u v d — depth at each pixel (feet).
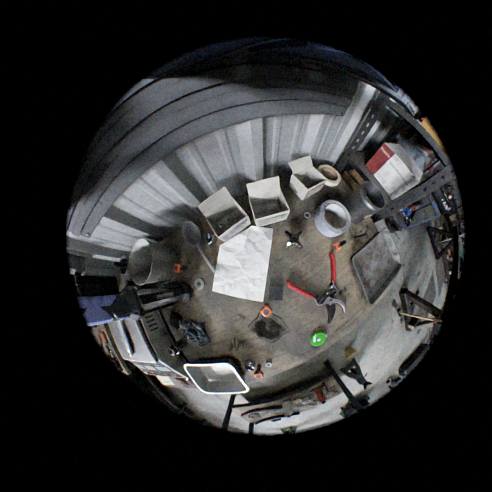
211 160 0.795
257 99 0.400
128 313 0.280
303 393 1.747
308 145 1.044
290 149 1.077
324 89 0.392
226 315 0.877
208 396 1.966
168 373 0.448
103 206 0.333
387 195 1.028
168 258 0.864
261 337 0.822
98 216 0.329
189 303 0.892
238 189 1.314
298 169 1.035
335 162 1.539
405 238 4.097
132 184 0.496
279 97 0.418
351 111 0.691
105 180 0.246
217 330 0.830
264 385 2.432
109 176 0.255
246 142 0.751
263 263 1.005
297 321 0.864
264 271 0.986
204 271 0.983
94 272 0.539
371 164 1.056
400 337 2.484
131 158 0.303
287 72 0.260
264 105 0.466
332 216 1.136
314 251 1.037
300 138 0.966
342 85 0.327
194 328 0.814
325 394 1.596
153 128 0.272
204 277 0.968
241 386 0.559
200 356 0.725
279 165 1.261
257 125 0.614
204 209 0.878
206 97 0.299
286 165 1.313
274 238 1.070
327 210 1.148
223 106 0.374
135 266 0.692
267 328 0.849
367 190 0.932
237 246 1.044
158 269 0.714
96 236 0.438
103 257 0.577
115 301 0.243
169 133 0.365
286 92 0.391
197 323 0.796
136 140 0.254
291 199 1.184
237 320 0.867
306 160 1.022
